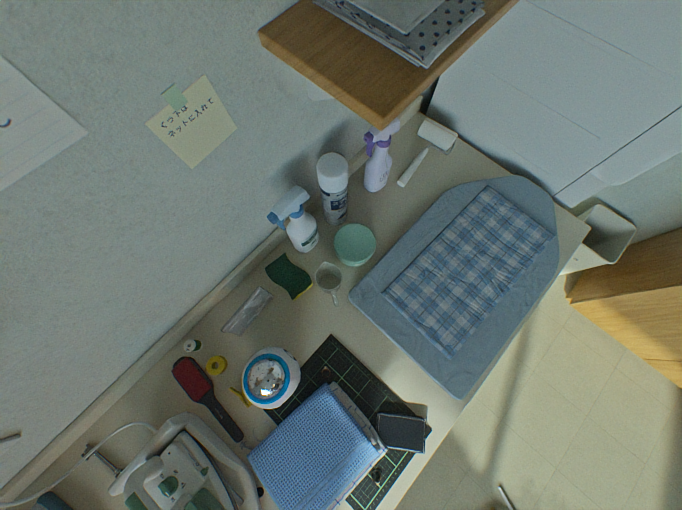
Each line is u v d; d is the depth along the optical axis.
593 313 1.369
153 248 0.414
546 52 0.546
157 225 0.390
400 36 0.286
